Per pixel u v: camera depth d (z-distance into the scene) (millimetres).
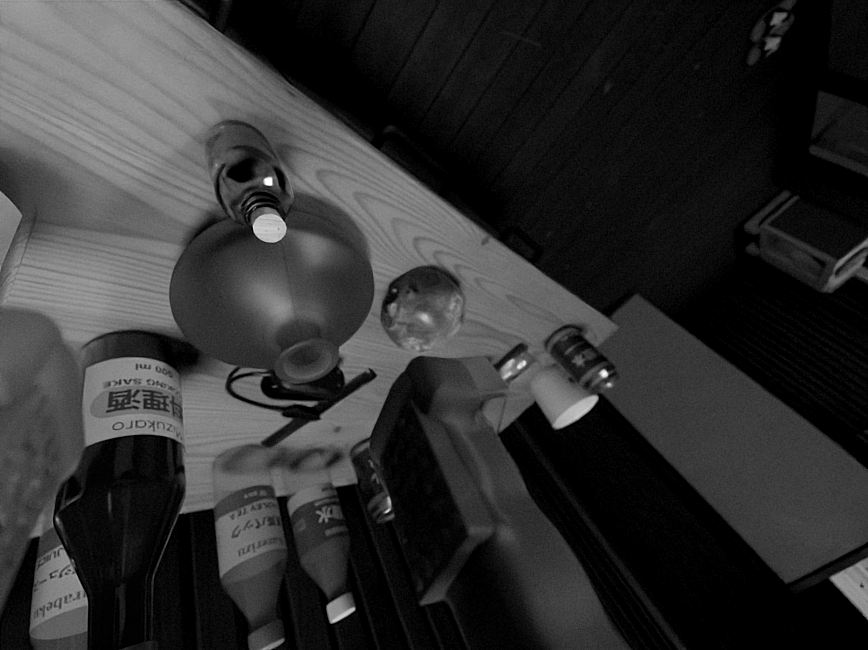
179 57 193
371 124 1013
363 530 709
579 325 684
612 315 2966
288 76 487
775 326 3481
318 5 873
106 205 223
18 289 232
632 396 2769
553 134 1460
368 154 273
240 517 398
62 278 239
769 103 1985
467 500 59
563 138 1498
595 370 589
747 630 1443
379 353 455
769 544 2170
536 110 1347
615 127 1590
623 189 1928
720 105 1812
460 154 1325
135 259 251
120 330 282
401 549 739
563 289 559
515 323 564
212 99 211
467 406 76
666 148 1854
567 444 1743
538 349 676
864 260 2749
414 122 1168
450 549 57
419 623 645
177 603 469
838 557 1981
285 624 2013
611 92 1449
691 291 3581
